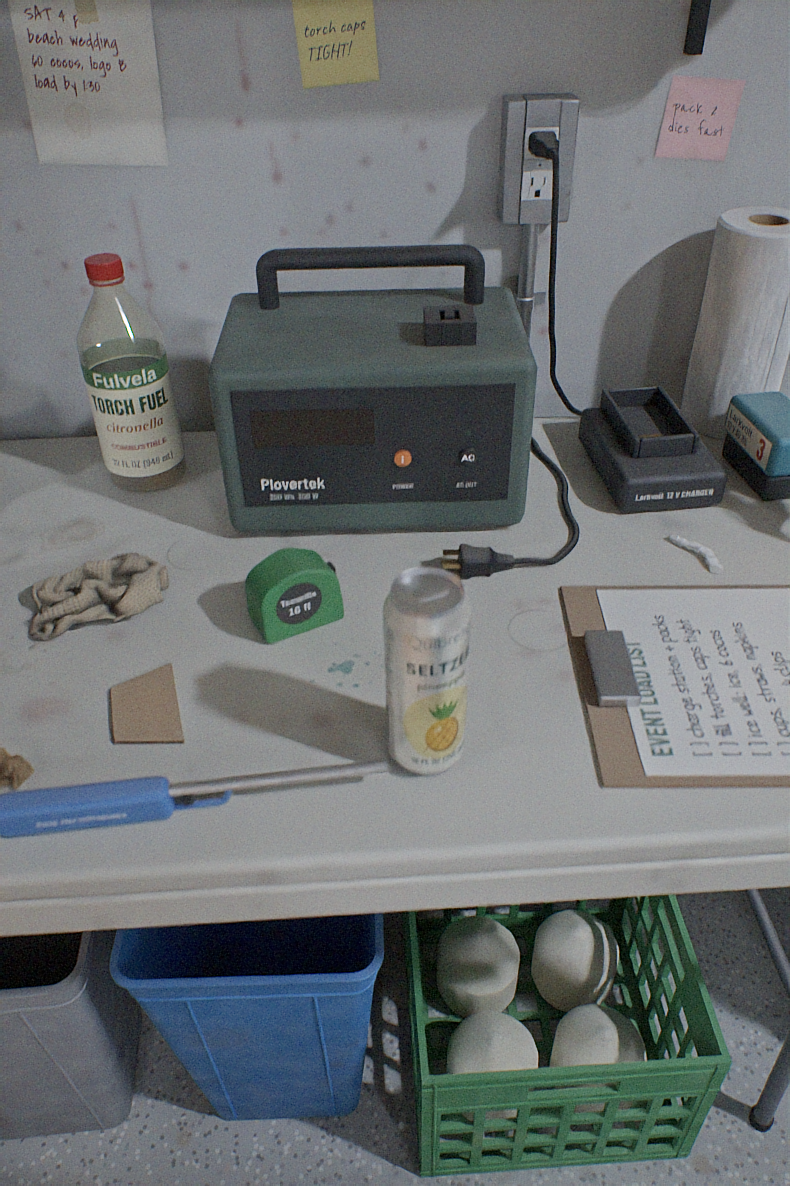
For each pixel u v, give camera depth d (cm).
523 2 85.7
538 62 88.9
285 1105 111.9
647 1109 102.7
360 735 68.6
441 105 90.8
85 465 101.0
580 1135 106.2
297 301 89.0
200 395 108.8
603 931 123.2
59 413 109.2
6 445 104.9
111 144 91.1
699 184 97.0
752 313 93.6
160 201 94.9
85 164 92.1
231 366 77.8
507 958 120.7
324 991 89.3
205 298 101.5
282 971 123.9
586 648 74.8
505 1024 112.9
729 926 135.7
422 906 63.8
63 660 75.8
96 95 88.4
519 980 129.7
